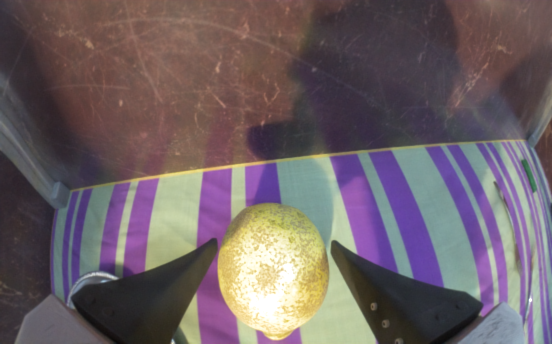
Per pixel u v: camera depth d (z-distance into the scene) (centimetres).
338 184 19.9
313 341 11.6
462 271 13.4
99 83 9.2
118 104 11.6
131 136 14.9
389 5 8.7
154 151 17.3
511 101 15.3
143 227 16.8
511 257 12.0
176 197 19.0
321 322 12.6
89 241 14.8
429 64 12.7
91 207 17.5
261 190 19.5
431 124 19.8
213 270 14.9
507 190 18.4
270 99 15.0
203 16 8.5
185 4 7.4
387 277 6.4
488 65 11.2
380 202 18.6
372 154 22.2
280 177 20.4
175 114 14.3
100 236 15.5
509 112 17.7
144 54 9.2
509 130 22.6
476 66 11.9
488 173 20.5
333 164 21.3
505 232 14.6
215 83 12.8
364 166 21.2
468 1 5.6
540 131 19.7
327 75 13.7
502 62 9.9
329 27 10.4
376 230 16.9
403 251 15.6
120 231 16.2
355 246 16.2
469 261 13.9
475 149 23.3
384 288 5.6
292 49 11.6
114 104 11.5
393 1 8.4
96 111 11.1
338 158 21.8
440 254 14.9
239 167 21.2
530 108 15.4
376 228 17.1
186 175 20.6
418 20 9.3
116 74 9.5
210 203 18.7
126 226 16.7
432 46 11.1
